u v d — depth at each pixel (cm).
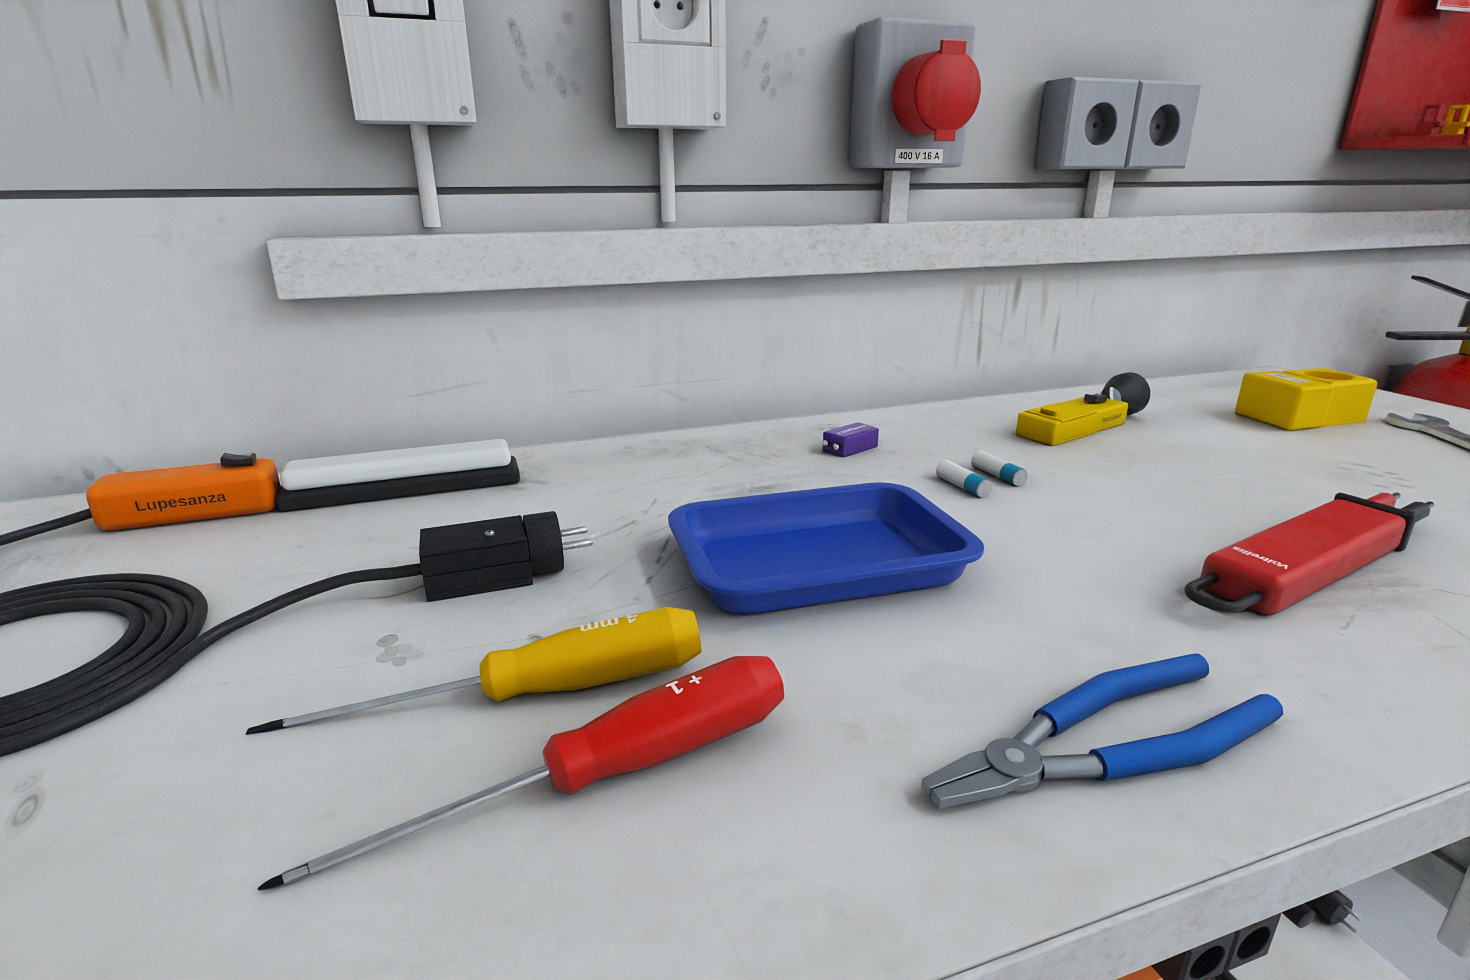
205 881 26.7
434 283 63.9
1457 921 40.3
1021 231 80.7
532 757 32.4
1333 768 31.6
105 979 23.4
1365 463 64.8
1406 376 107.7
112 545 51.2
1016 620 42.2
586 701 35.8
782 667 38.2
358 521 54.7
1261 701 33.7
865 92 69.9
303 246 59.9
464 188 65.8
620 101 63.9
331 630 41.5
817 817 29.3
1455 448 68.2
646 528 53.4
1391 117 94.3
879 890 26.3
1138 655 39.0
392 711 35.2
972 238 79.1
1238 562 43.2
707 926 25.0
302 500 56.1
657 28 61.0
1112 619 42.2
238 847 28.1
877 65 67.9
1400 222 98.7
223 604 44.1
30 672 38.1
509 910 25.6
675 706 31.1
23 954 24.2
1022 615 42.6
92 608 43.3
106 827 28.9
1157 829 28.7
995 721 34.4
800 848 27.9
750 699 32.0
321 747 33.0
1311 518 48.5
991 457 62.3
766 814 29.4
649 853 27.7
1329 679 37.1
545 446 69.7
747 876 26.8
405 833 27.9
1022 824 28.9
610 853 27.7
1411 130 96.2
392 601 44.3
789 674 37.7
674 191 69.1
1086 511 55.8
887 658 38.9
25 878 26.8
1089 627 41.5
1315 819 29.1
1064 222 82.1
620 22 60.6
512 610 43.3
